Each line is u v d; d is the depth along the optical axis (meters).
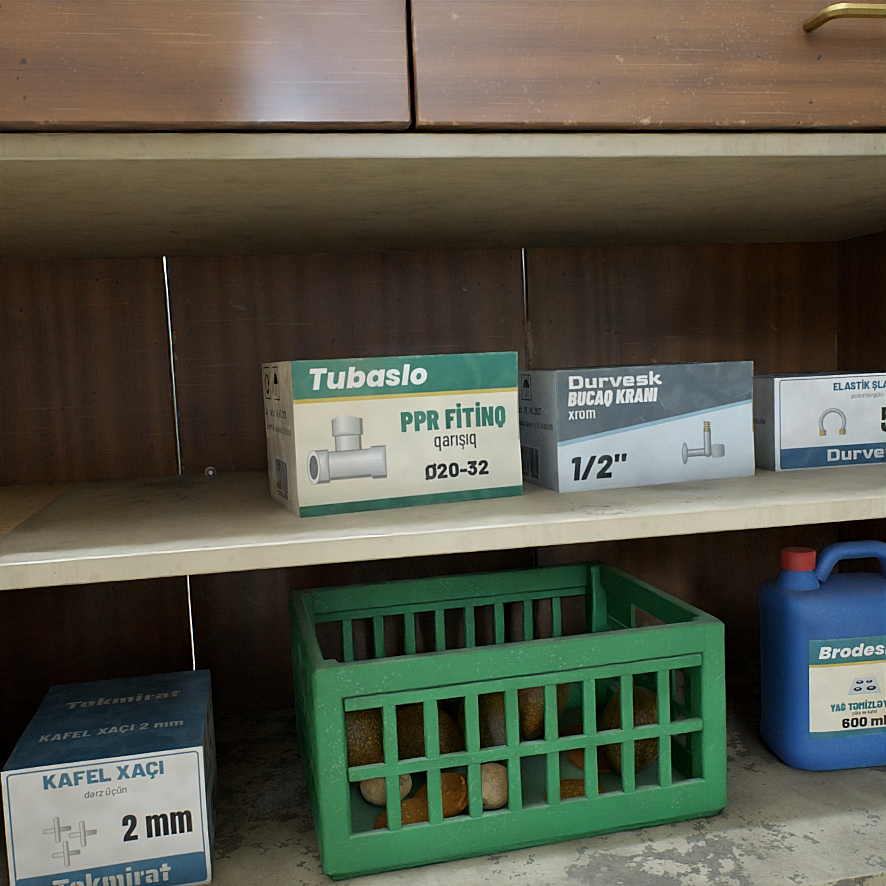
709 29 0.684
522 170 0.733
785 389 0.972
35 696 1.194
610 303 1.288
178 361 1.190
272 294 1.204
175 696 0.950
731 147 0.712
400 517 0.794
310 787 0.927
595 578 1.151
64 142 0.626
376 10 0.640
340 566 1.251
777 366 1.342
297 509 0.818
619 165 0.730
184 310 1.186
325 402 0.815
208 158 0.645
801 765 0.997
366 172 0.714
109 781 0.807
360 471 0.830
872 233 1.266
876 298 1.266
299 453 0.809
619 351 1.296
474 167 0.713
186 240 1.038
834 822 0.891
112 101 0.614
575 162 0.712
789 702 1.001
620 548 1.322
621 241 1.229
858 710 0.990
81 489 1.092
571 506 0.811
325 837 0.815
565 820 0.867
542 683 0.850
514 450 0.883
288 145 0.653
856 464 0.994
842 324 1.345
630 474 0.914
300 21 0.632
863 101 0.711
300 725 1.080
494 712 1.001
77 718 0.901
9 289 1.147
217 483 1.092
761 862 0.827
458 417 0.861
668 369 0.917
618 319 1.292
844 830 0.875
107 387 1.177
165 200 0.792
